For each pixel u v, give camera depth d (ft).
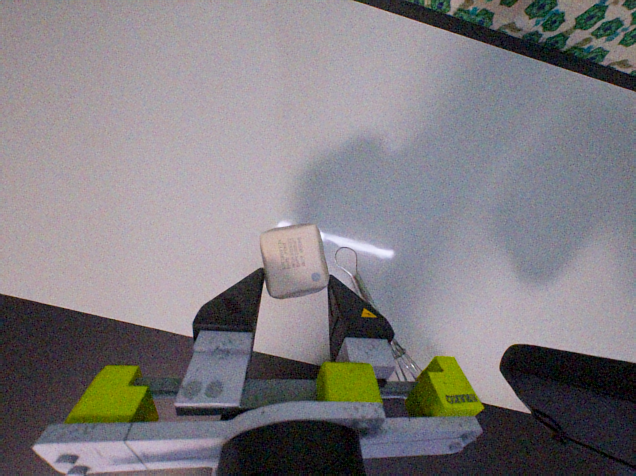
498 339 0.801
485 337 0.797
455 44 0.959
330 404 0.275
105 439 0.245
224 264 0.749
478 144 0.902
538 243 0.867
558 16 0.911
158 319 0.708
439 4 0.964
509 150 0.912
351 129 0.859
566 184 0.915
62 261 0.705
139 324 0.701
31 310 0.687
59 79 0.782
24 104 0.759
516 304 0.825
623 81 1.031
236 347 0.330
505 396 0.775
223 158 0.798
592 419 0.368
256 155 0.810
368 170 0.843
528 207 0.884
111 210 0.739
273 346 0.728
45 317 0.688
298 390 0.323
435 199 0.852
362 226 0.811
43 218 0.717
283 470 0.225
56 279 0.696
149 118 0.793
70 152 0.752
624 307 0.864
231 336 0.342
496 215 0.867
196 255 0.744
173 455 0.279
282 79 0.861
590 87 0.995
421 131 0.886
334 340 0.434
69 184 0.738
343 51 0.903
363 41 0.918
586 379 0.346
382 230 0.816
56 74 0.783
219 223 0.765
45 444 0.235
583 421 0.388
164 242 0.741
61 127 0.760
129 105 0.792
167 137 0.789
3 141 0.737
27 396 0.657
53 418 0.655
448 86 0.927
